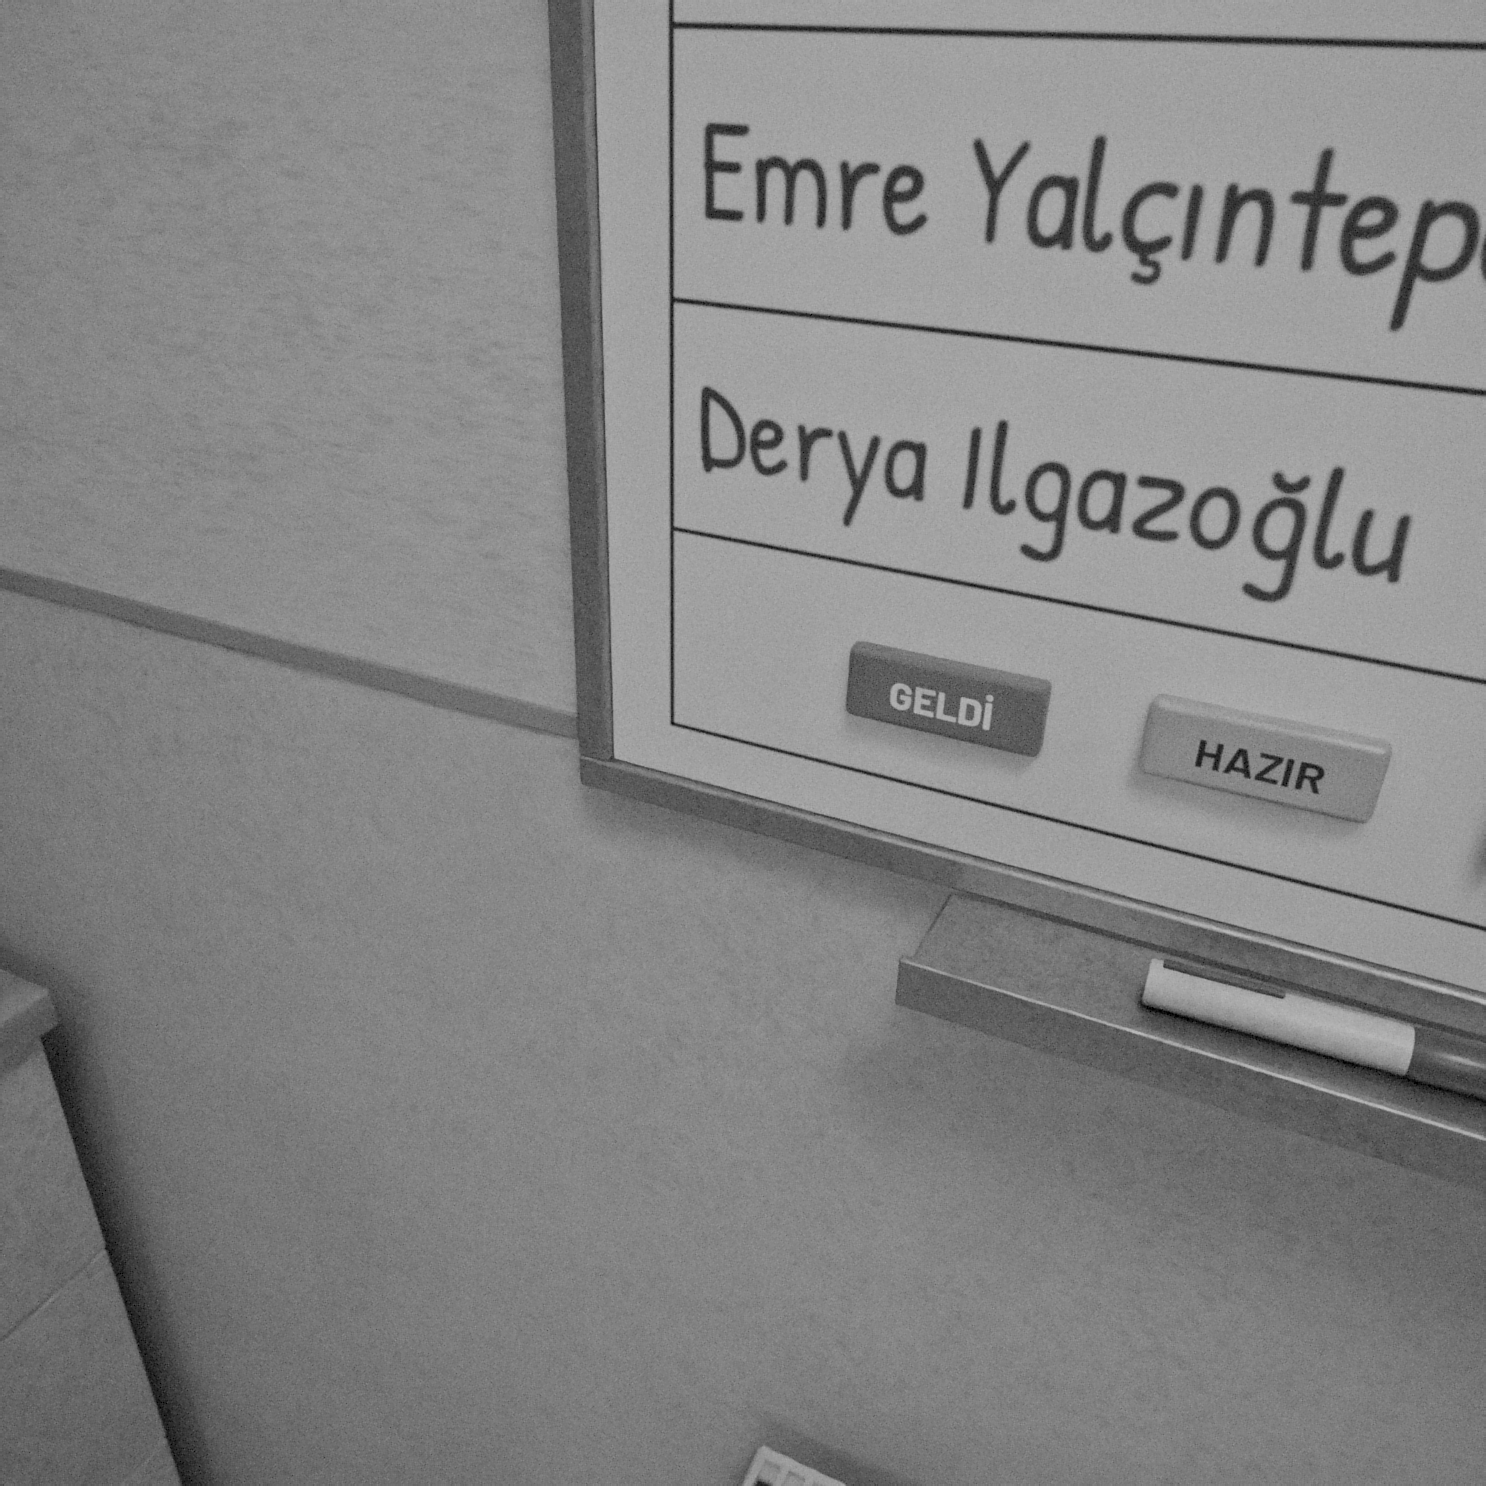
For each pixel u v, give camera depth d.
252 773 0.665
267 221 0.509
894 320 0.401
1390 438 0.355
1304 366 0.357
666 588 0.482
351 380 0.525
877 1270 0.621
